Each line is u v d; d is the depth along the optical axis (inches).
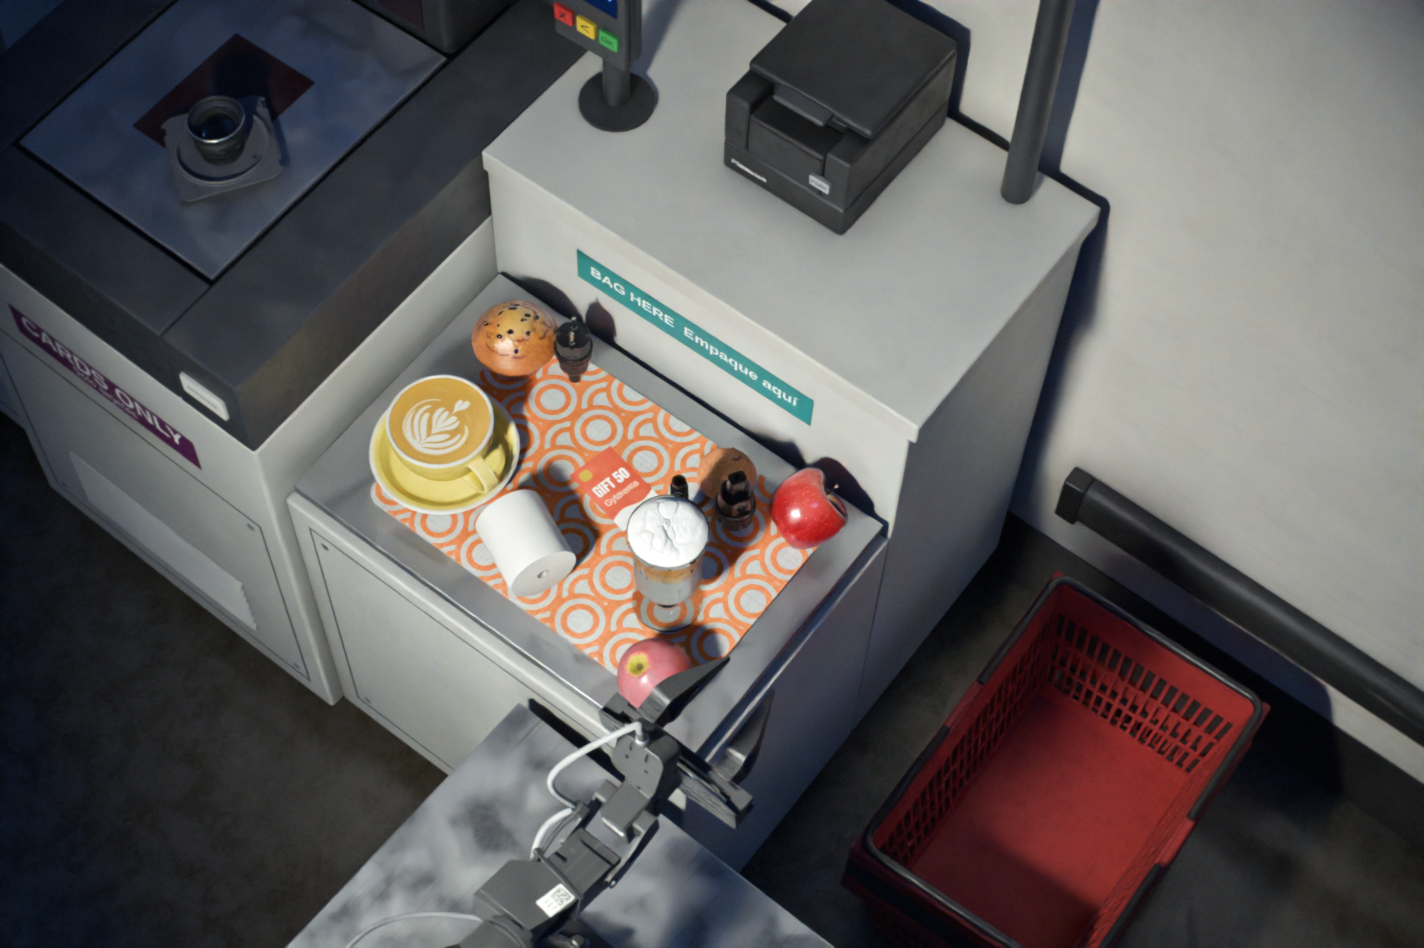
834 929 107.68
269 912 106.99
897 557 94.88
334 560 93.29
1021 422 101.27
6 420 120.23
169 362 85.95
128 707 112.06
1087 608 103.00
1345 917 108.59
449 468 87.31
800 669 91.22
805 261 86.75
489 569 88.33
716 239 87.13
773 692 75.58
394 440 87.66
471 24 91.34
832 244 87.20
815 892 108.60
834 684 98.81
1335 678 102.16
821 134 84.63
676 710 76.10
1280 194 82.27
